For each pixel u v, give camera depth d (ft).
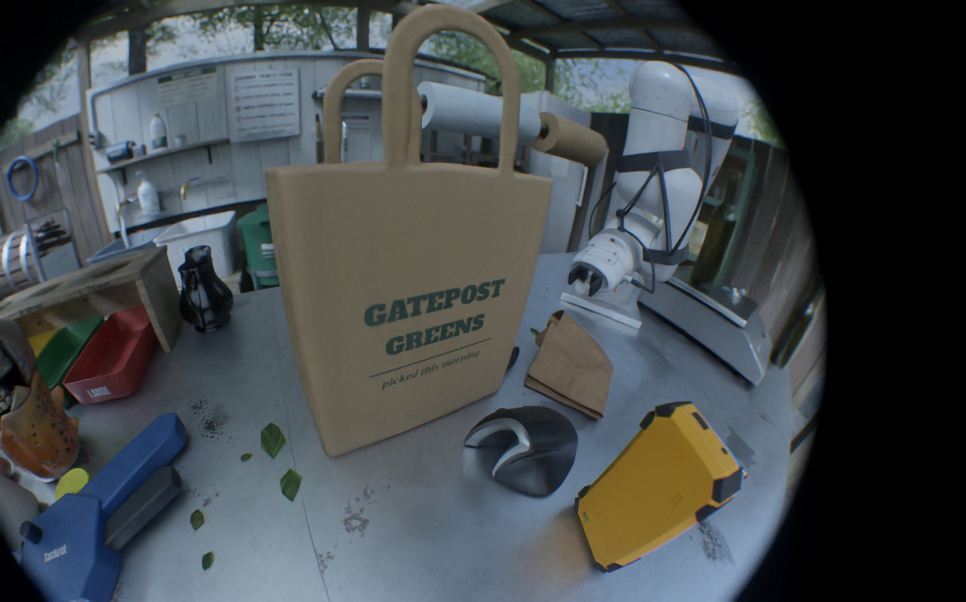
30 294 0.828
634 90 0.661
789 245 2.240
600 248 1.044
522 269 0.741
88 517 0.413
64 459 0.558
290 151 5.515
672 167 0.700
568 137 1.664
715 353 1.138
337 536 0.607
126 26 2.373
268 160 5.439
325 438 0.745
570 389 0.973
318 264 0.487
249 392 1.011
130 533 0.465
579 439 0.833
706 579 0.329
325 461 0.793
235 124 4.695
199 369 1.100
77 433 0.658
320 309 0.535
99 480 0.519
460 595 0.482
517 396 1.019
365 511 0.669
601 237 1.062
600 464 0.740
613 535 0.453
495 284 0.721
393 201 0.487
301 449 0.823
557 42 5.188
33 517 0.360
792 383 2.429
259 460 0.776
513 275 0.737
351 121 5.598
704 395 0.929
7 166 2.409
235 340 1.286
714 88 0.483
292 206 0.415
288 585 0.490
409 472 0.771
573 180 6.189
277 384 1.055
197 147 4.432
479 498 0.695
